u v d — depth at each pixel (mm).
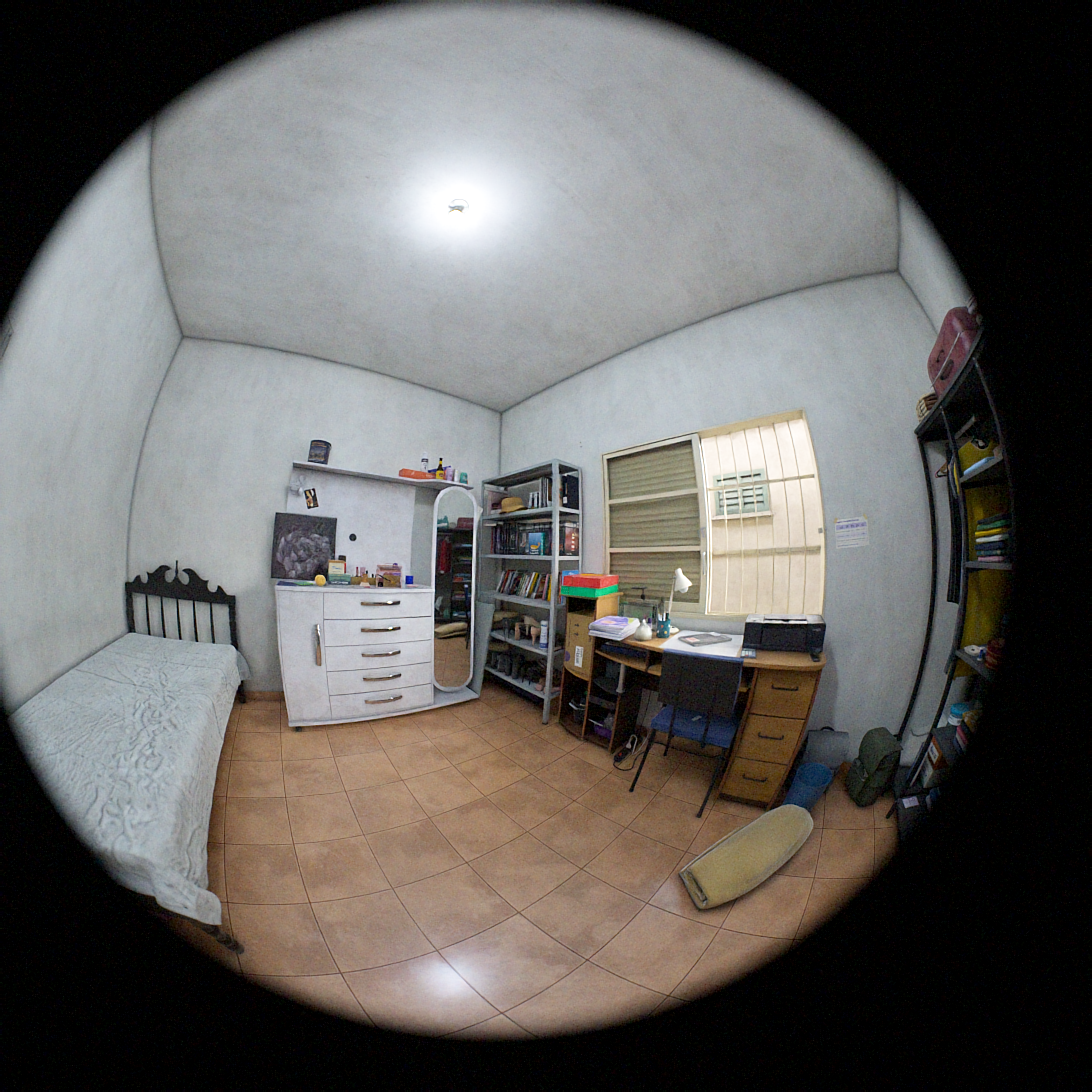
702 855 411
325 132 340
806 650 718
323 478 2046
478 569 2696
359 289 1402
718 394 1407
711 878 264
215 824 370
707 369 1454
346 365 2224
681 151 389
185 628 1283
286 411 1911
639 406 1887
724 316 1299
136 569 1067
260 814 570
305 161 455
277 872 312
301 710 1392
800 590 1891
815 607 1713
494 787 1140
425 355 2193
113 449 771
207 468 1510
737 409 1311
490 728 1773
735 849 329
